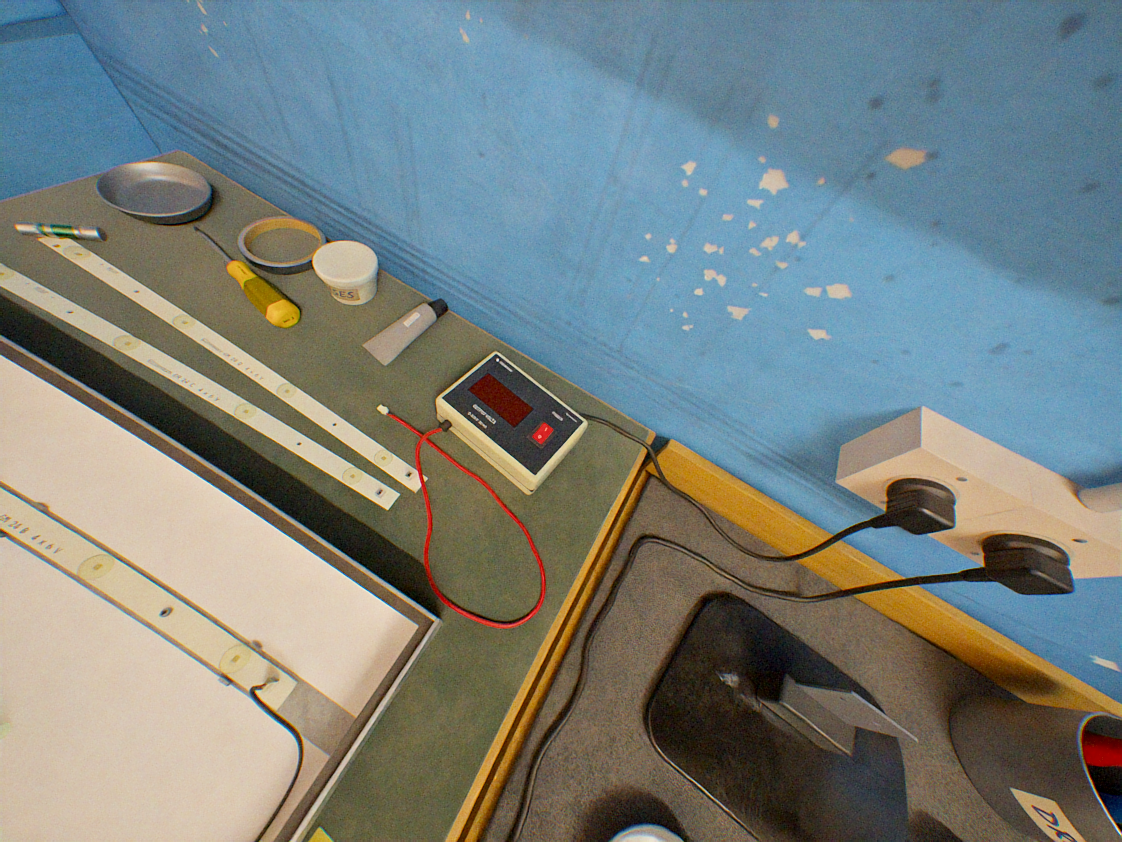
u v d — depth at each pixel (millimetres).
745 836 346
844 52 198
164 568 296
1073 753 349
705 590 440
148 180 468
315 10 316
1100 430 263
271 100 406
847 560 439
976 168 205
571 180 309
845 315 282
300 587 307
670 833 317
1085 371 244
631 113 257
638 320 376
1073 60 174
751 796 350
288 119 412
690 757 353
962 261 232
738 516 482
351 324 442
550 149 300
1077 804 342
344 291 431
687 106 241
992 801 394
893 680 436
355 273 424
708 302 327
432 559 343
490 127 311
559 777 337
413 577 333
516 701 313
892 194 225
